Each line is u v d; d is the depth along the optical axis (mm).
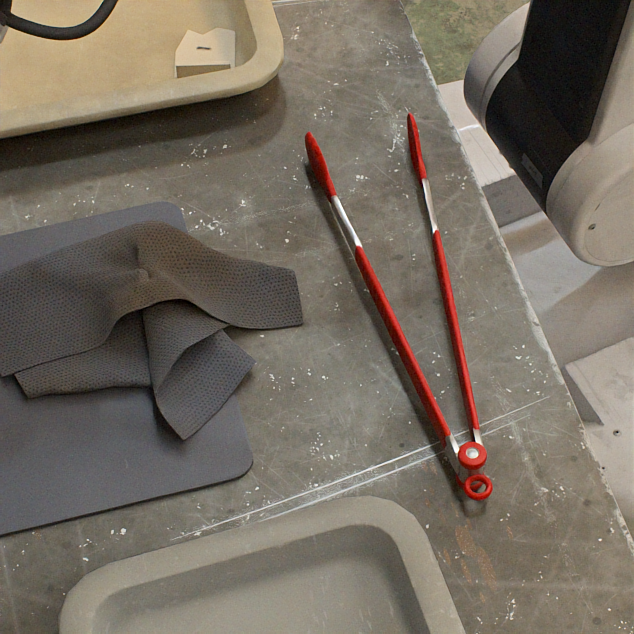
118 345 1030
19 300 1048
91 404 1008
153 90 1109
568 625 923
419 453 988
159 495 971
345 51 1174
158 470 981
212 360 1016
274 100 1149
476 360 1024
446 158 1116
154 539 959
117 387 1014
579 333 1714
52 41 1179
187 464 983
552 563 945
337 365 1024
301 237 1081
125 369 1012
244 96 1151
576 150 1444
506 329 1037
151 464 983
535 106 1479
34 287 1051
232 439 992
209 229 1086
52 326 1038
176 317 1018
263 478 980
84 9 1197
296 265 1068
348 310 1047
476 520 961
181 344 998
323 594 933
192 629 922
